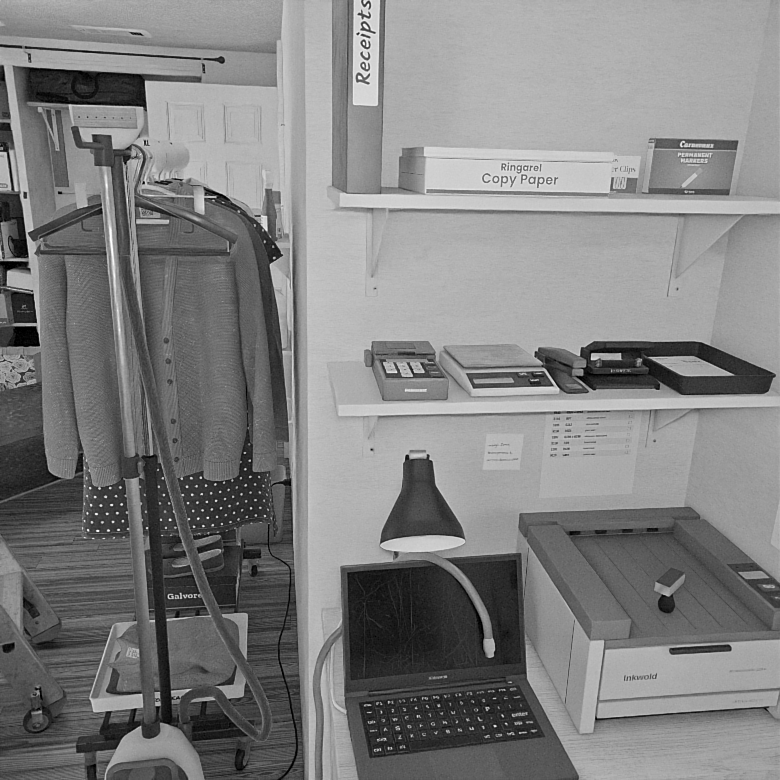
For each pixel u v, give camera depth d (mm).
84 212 1628
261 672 2427
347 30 946
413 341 1314
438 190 1057
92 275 1819
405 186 1194
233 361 1927
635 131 1312
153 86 4298
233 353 1922
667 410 1440
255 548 3184
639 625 1171
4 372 4688
